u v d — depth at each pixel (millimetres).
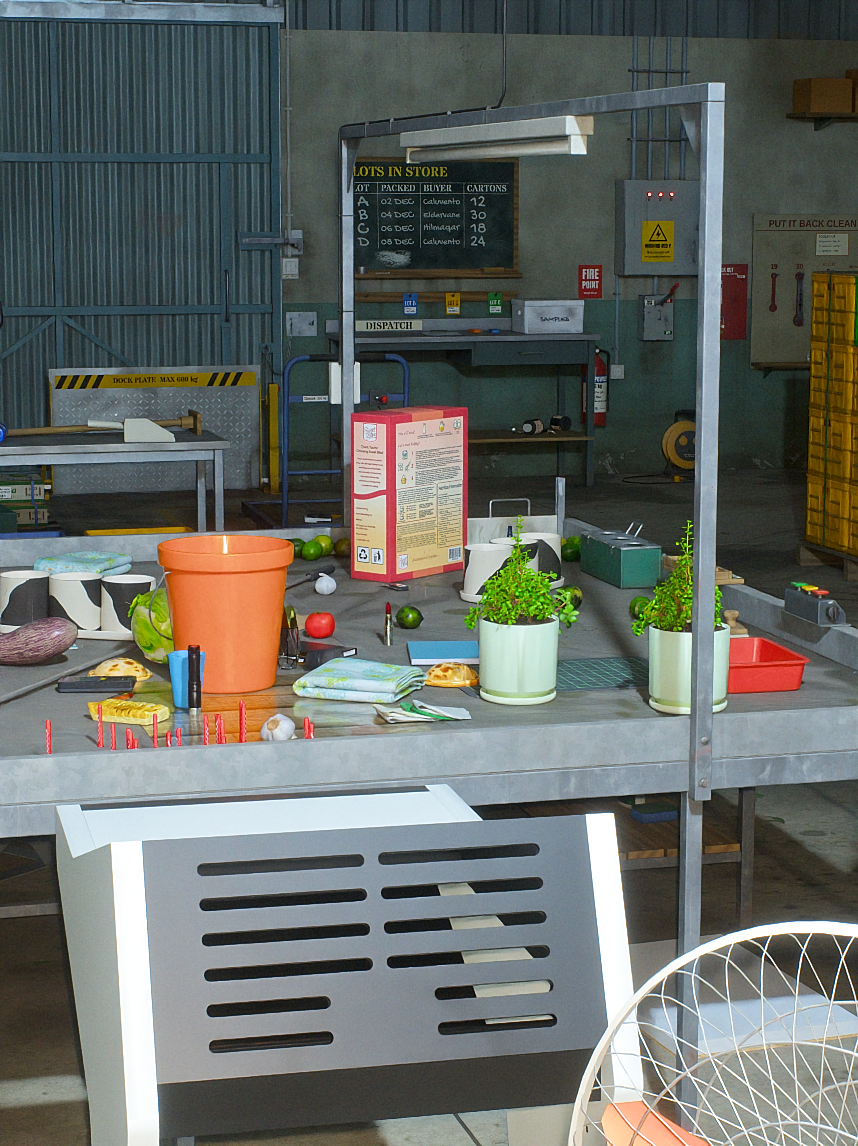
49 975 5148
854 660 4824
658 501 13247
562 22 14251
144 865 2741
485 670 4505
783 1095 4463
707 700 4013
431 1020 2764
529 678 4473
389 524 5891
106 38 13371
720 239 3896
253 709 4443
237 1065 2705
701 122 3885
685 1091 4152
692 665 4020
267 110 13662
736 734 4070
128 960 2710
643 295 14380
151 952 2717
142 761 3802
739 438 14785
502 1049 2773
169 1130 2730
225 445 9092
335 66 13773
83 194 13466
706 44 14346
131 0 13305
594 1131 2877
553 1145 3058
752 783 4092
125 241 13568
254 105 13639
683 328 14579
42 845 5998
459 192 14056
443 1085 2798
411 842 2814
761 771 4093
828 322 10492
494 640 4475
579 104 4454
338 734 4236
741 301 14636
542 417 14425
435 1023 2764
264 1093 2749
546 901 2829
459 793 3953
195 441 9076
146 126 13502
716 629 4439
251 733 4244
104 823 3480
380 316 14065
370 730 4269
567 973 2812
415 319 14093
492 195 14112
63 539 6202
